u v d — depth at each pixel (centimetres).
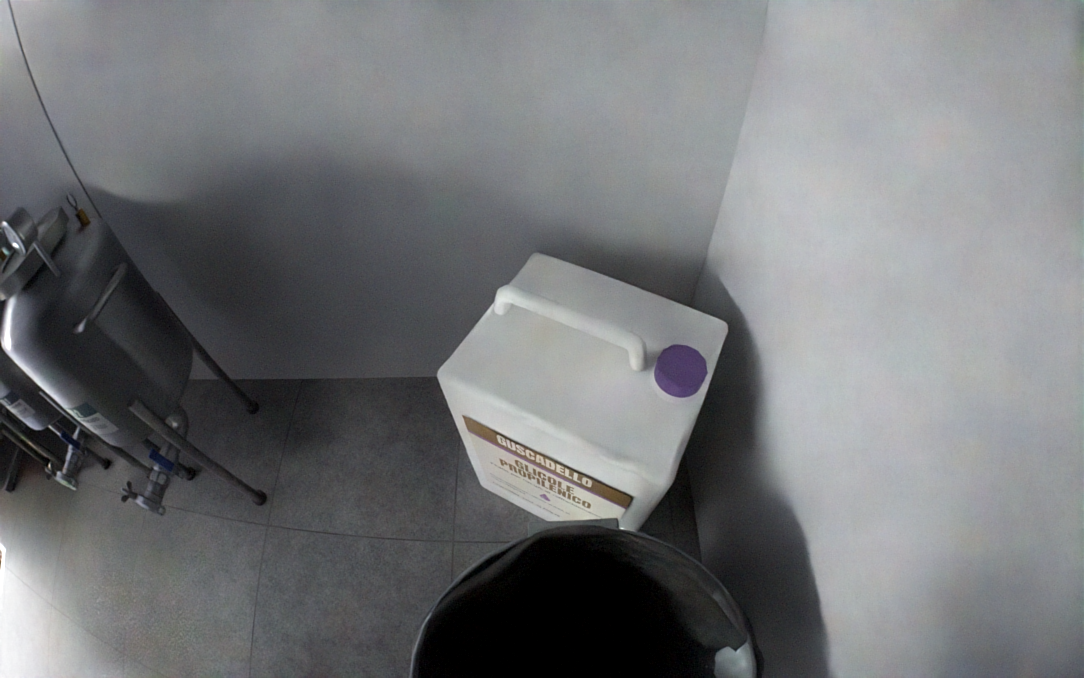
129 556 65.3
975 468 18.1
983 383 18.0
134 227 55.7
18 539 58.1
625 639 62.1
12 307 27.7
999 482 15.8
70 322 33.9
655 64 44.3
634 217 63.2
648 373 48.8
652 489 43.6
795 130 38.1
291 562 70.2
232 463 82.2
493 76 45.6
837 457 34.9
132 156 45.0
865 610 26.9
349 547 72.9
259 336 82.7
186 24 32.4
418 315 79.6
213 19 33.2
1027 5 7.5
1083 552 7.9
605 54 43.6
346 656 60.3
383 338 84.7
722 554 61.7
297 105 45.6
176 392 54.4
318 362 90.7
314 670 58.0
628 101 48.5
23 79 24.8
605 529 37.4
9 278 25.8
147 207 53.2
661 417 45.5
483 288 74.6
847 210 31.9
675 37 41.3
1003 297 16.1
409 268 70.1
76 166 42.4
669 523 75.3
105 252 39.1
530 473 57.8
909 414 25.4
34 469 73.7
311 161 52.6
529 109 49.4
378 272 70.5
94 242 37.1
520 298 50.4
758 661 29.4
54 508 67.9
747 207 52.3
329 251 66.0
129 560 64.7
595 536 37.3
